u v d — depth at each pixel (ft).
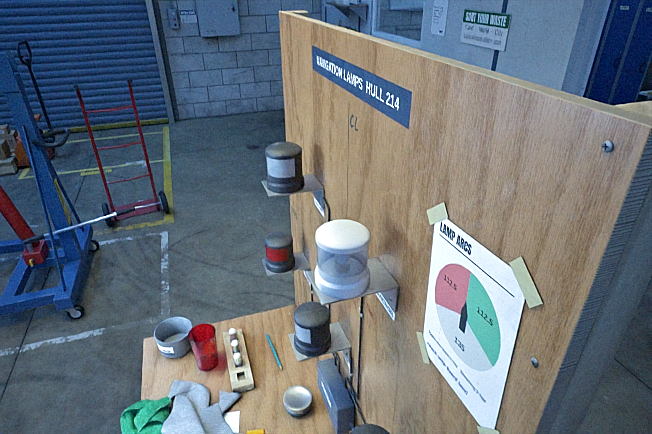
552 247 1.099
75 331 8.172
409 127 1.704
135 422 3.598
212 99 19.997
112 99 18.375
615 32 15.227
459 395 1.674
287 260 3.748
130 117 18.940
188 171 14.750
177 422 3.497
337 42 2.296
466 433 1.678
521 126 1.132
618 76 15.390
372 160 2.111
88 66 17.556
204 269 9.843
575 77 7.946
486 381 1.480
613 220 0.923
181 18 18.033
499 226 1.284
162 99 19.011
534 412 1.273
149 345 4.356
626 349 7.634
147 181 14.073
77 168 15.089
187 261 10.125
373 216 2.220
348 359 3.095
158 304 8.815
